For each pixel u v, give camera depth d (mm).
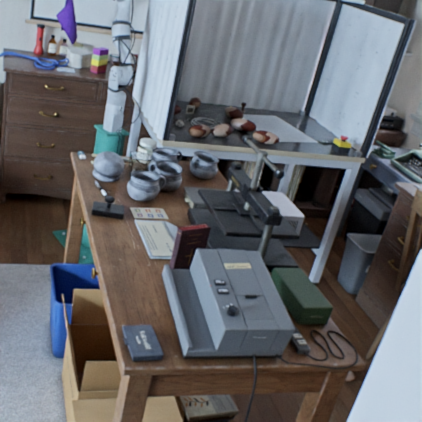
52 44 3633
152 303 1600
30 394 2287
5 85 3307
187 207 2183
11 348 2499
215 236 1928
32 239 3332
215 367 1413
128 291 1631
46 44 3724
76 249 2603
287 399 2520
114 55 3764
